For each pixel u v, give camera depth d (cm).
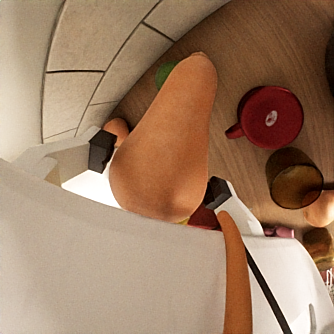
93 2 6.5
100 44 12.3
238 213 7.1
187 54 19.7
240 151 23.2
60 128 25.0
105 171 45.6
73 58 11.8
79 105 22.4
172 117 6.4
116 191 6.7
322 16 5.7
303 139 16.2
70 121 25.4
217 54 17.5
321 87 11.4
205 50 18.0
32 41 6.6
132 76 23.9
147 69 24.1
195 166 6.6
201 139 6.9
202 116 6.9
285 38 11.1
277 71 14.3
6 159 18.7
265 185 23.2
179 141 6.3
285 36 11.0
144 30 13.5
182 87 6.5
